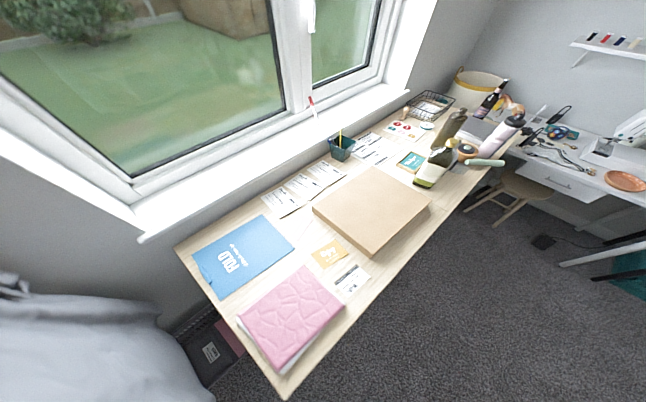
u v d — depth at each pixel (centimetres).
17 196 39.2
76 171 54.3
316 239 74.4
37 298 46.6
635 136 101.0
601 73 117.9
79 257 54.9
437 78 140.0
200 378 116.0
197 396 60.2
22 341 36.3
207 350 121.2
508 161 178.2
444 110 117.7
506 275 150.1
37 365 35.5
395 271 67.4
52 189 42.0
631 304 138.3
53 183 41.4
